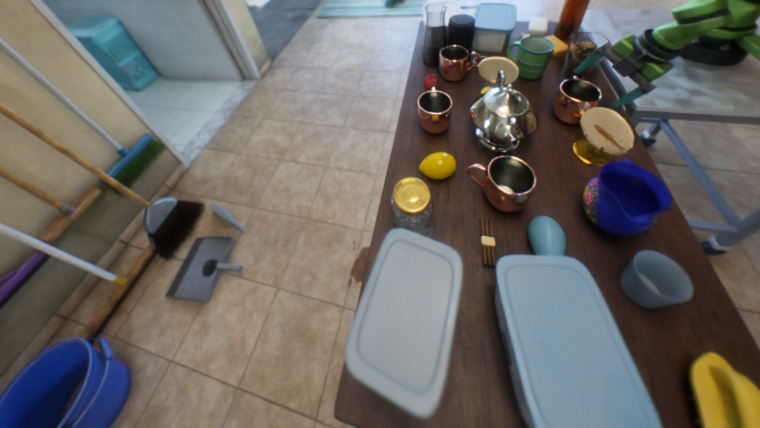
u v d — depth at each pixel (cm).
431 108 79.9
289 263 128.3
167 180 163.5
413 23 277.4
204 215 151.2
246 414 94.8
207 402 98.1
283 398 96.6
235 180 165.5
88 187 127.5
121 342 114.0
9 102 102.8
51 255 116.7
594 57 63.6
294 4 348.7
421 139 75.7
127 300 125.1
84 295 127.8
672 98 76.0
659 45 52.9
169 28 214.9
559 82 85.2
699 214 122.7
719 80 78.6
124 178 134.9
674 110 73.9
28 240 99.8
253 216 147.4
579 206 58.1
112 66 229.5
